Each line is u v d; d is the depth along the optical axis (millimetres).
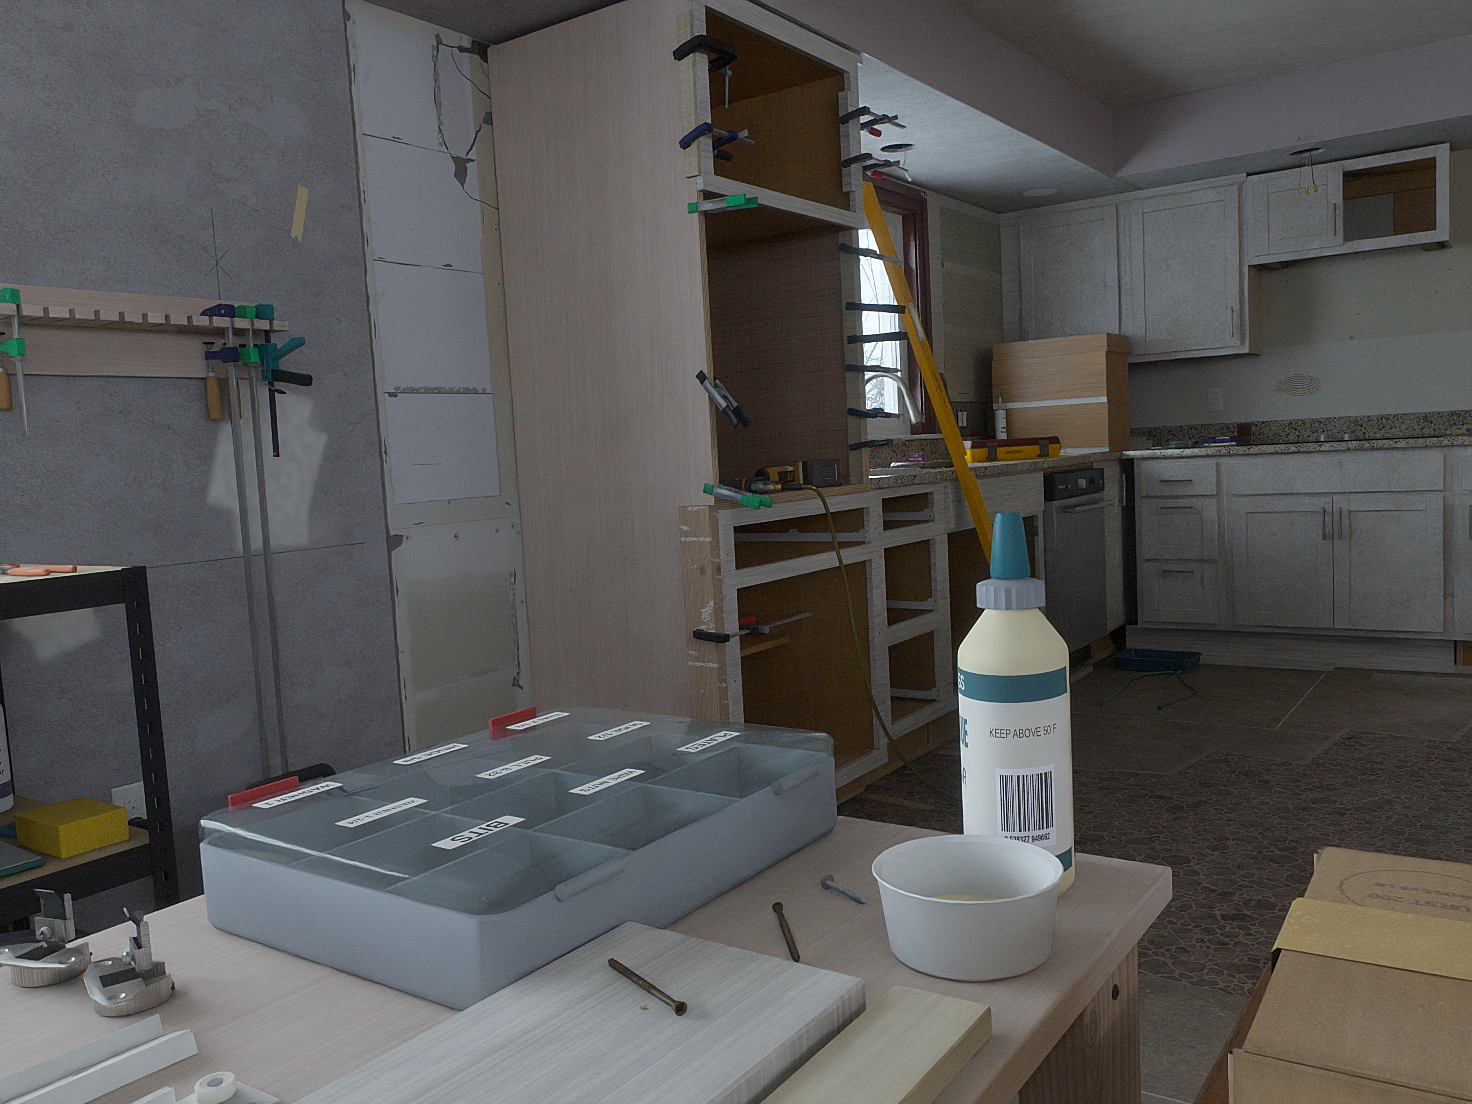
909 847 595
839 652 3492
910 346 5116
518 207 3037
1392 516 4667
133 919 548
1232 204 5172
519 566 3157
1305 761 3595
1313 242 5006
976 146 4424
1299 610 4900
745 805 658
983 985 524
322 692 2659
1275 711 4234
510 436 3126
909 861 593
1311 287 5322
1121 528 5342
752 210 3089
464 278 2991
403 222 2833
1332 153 4868
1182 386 5688
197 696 2415
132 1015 540
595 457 2978
